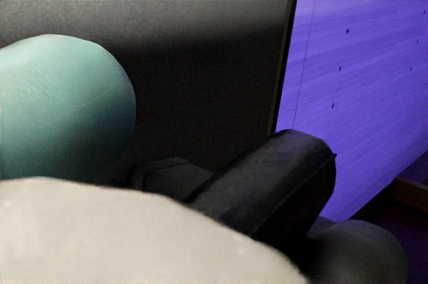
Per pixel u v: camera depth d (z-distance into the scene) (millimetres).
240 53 1594
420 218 3201
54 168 105
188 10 1353
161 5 1271
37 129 103
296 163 1069
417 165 3559
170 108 1408
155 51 1300
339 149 2448
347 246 1095
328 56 2072
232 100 1633
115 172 1310
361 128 2602
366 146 2738
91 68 114
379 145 2906
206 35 1440
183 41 1372
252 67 1670
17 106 102
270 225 968
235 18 1524
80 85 110
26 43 116
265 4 1626
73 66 111
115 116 115
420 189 3257
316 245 1121
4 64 109
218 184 1002
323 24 1961
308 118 2089
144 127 1347
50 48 113
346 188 2678
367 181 2919
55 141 105
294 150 1098
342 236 1116
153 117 1364
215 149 1635
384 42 2516
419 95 3253
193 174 1357
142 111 1324
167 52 1335
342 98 2304
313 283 1099
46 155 103
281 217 992
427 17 2935
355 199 2842
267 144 1116
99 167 116
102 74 115
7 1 958
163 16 1287
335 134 2358
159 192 1303
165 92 1373
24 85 105
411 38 2818
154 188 1309
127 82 122
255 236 938
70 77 110
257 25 1624
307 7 1828
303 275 1120
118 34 1189
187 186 1276
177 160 1439
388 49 2586
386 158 3080
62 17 1060
